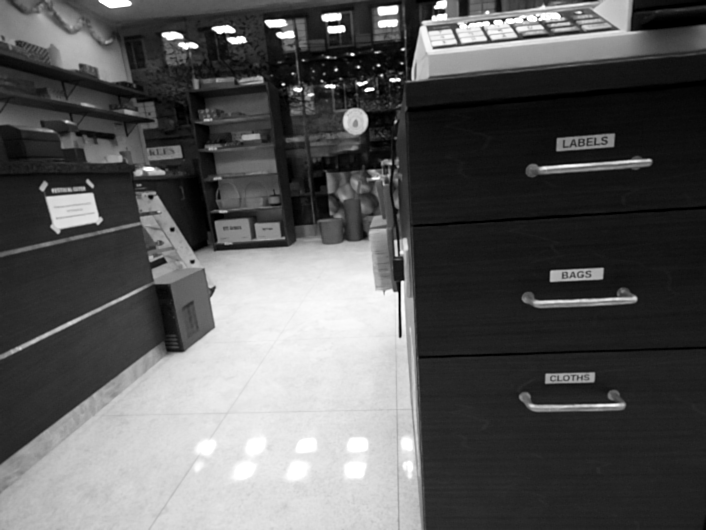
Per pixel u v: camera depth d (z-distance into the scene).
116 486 1.088
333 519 0.932
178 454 1.197
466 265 0.546
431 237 0.540
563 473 0.622
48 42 3.531
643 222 0.514
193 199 4.626
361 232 4.540
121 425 1.366
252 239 4.601
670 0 0.489
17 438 1.143
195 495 1.035
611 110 0.483
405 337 1.890
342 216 4.734
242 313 2.405
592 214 0.529
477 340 0.574
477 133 0.501
